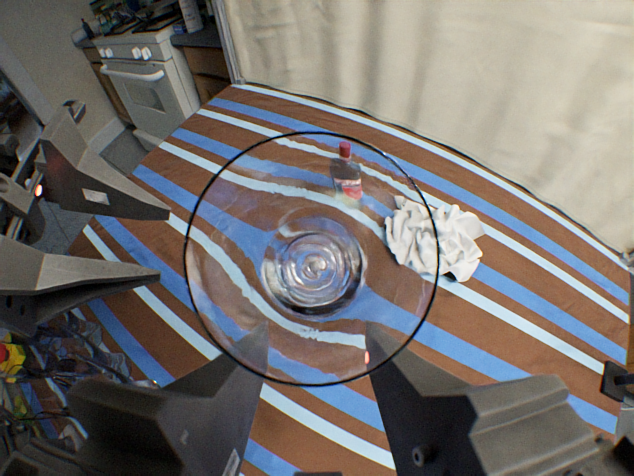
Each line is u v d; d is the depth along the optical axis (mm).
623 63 192
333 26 440
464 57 362
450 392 59
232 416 75
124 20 932
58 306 102
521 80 324
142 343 373
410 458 66
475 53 345
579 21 198
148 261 441
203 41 732
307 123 578
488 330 358
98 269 99
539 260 403
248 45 577
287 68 583
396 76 469
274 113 603
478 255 395
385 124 569
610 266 379
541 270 394
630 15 152
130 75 927
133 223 482
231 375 77
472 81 390
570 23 207
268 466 290
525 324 354
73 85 1385
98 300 408
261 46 563
